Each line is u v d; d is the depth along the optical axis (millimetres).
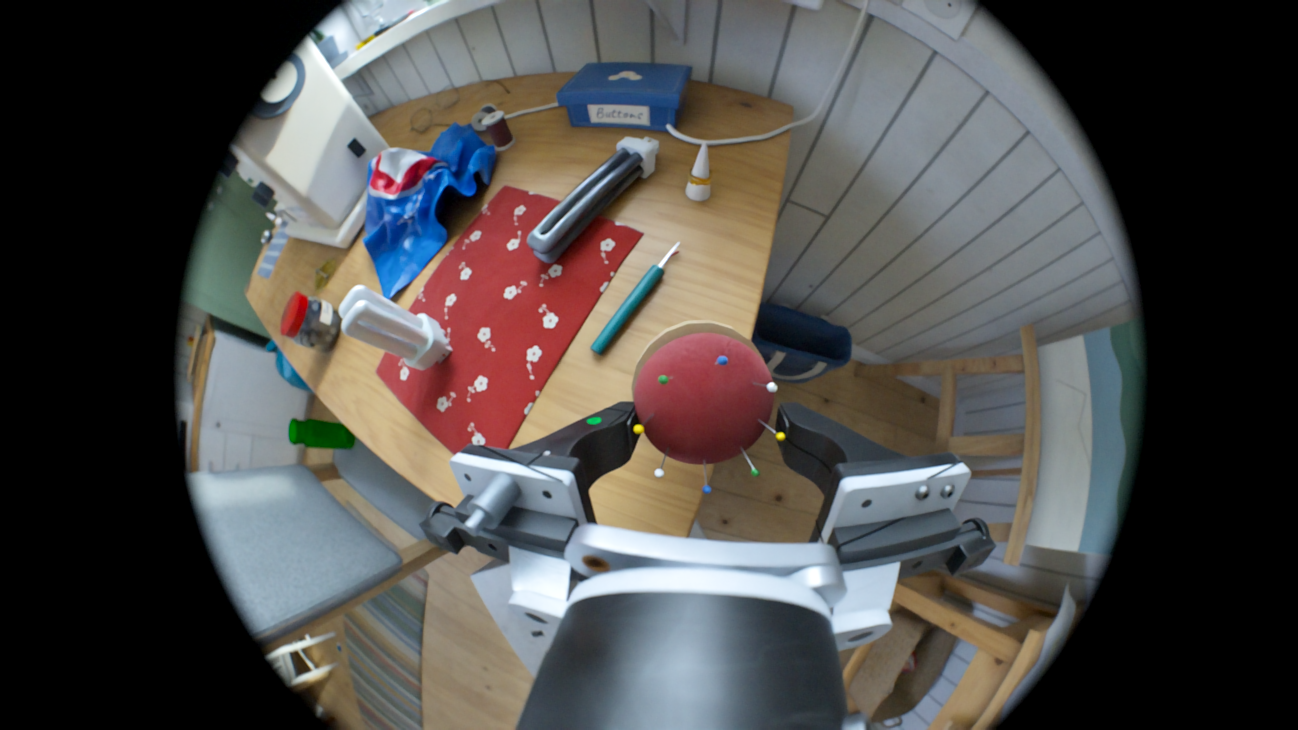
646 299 222
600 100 233
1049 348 261
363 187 226
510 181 255
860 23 134
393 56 234
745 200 246
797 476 900
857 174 375
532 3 200
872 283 612
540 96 302
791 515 871
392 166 192
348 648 596
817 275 684
